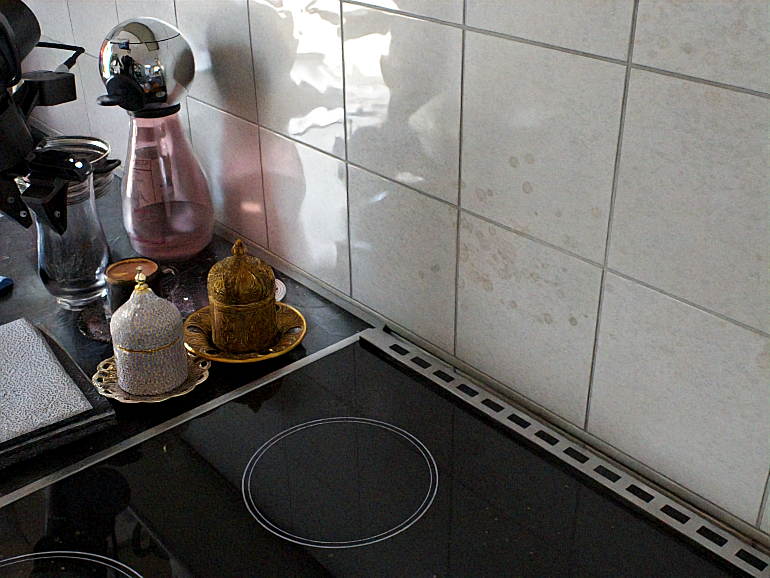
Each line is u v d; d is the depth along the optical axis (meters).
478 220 0.772
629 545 0.639
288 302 0.981
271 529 0.658
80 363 0.881
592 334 0.715
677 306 0.643
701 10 0.555
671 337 0.656
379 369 0.838
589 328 0.715
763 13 0.527
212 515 0.671
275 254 1.058
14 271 1.054
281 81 0.928
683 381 0.661
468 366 0.849
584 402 0.747
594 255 0.687
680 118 0.591
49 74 0.882
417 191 0.822
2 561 0.633
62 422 0.765
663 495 0.674
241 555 0.635
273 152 0.985
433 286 0.849
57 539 0.652
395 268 0.885
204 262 1.068
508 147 0.717
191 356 0.870
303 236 0.995
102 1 1.181
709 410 0.652
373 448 0.737
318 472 0.712
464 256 0.801
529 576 0.615
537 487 0.693
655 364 0.676
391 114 0.812
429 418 0.771
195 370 0.851
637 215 0.643
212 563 0.629
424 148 0.794
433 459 0.723
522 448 0.735
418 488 0.694
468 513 0.669
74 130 1.405
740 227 0.584
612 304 0.689
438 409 0.783
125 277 0.899
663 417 0.688
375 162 0.854
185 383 0.833
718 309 0.618
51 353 0.855
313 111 0.902
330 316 0.954
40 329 0.919
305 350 0.896
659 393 0.683
